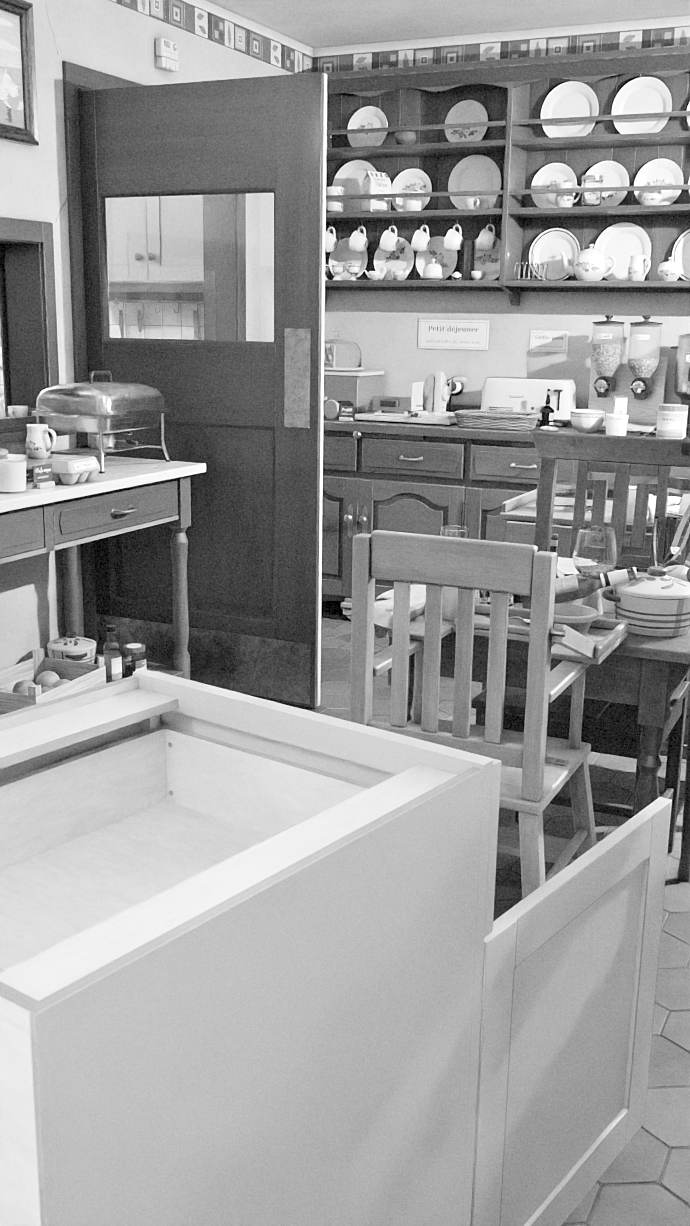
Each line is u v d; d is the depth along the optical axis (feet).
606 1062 5.683
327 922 3.548
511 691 9.545
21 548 10.861
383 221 18.051
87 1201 2.906
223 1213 3.363
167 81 14.837
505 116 16.954
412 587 8.789
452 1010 4.280
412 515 17.000
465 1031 4.389
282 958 3.394
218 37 15.718
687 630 7.711
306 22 16.392
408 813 3.819
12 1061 2.762
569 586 7.743
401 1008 3.984
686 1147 6.635
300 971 3.476
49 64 12.905
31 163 12.837
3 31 12.215
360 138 17.869
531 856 6.516
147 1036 2.985
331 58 17.903
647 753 7.656
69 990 2.771
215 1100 3.250
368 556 6.583
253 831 4.957
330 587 17.806
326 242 17.952
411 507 16.981
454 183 17.395
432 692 6.627
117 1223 3.008
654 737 7.602
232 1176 3.369
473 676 8.050
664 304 16.620
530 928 4.696
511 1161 4.973
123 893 4.408
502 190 16.490
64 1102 2.789
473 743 6.572
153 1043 3.008
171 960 3.012
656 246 16.459
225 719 4.897
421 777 4.220
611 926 5.454
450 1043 4.308
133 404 12.484
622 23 16.074
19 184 12.711
